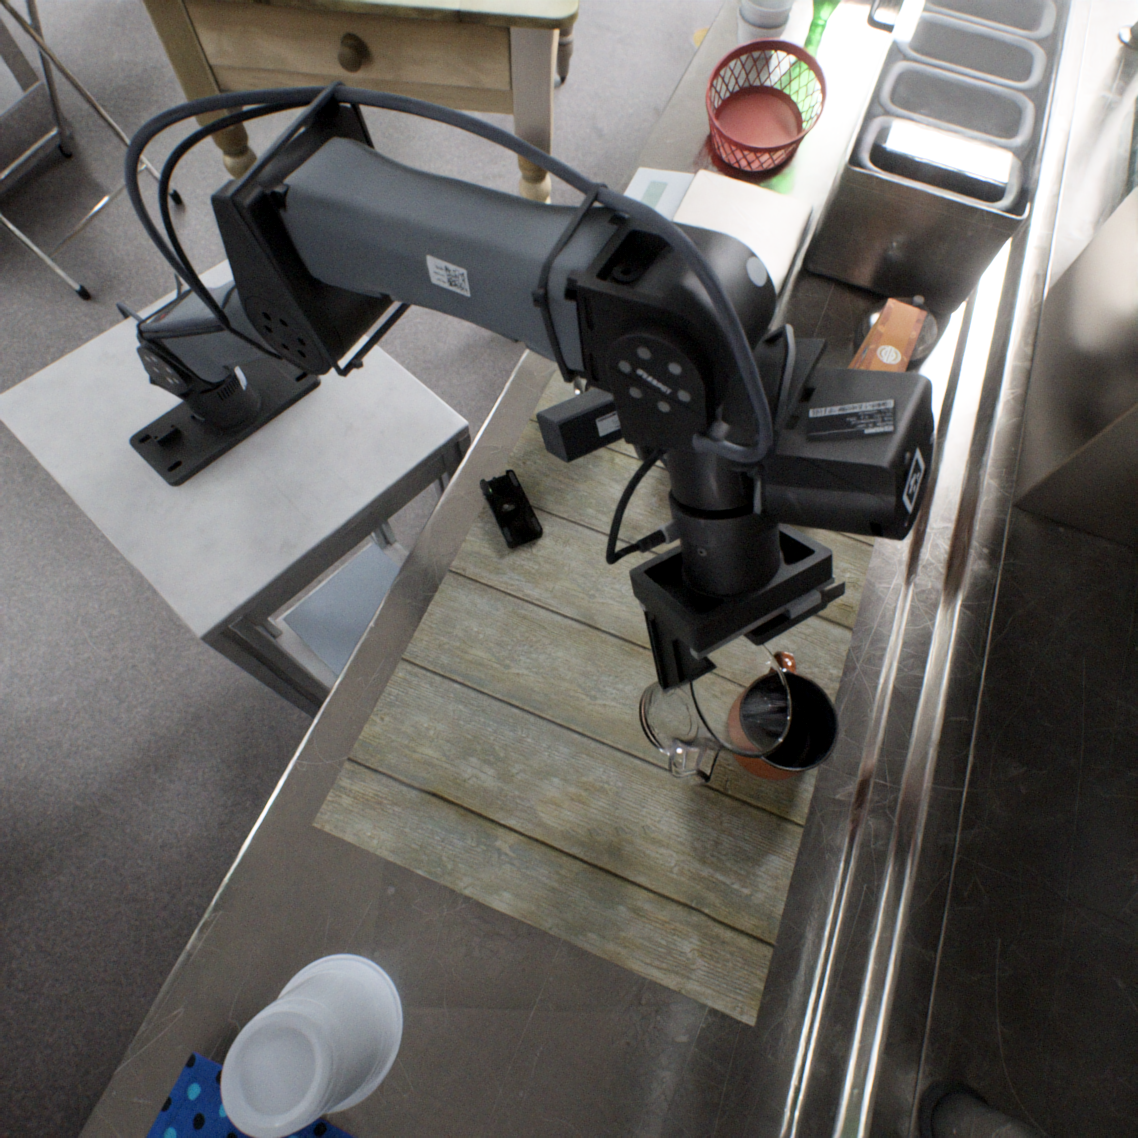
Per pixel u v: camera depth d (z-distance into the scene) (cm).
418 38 124.0
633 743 58.8
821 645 63.4
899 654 61.9
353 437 70.6
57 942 124.9
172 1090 47.6
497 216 30.7
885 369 60.5
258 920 52.2
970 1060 46.7
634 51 243.7
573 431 38.9
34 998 121.3
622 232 28.7
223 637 63.8
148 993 122.5
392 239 31.6
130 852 131.5
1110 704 57.6
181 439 68.2
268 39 125.5
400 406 72.5
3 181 199.6
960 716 56.5
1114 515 60.9
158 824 133.8
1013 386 71.0
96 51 228.1
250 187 32.5
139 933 126.2
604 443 40.1
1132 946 50.1
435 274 31.6
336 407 72.0
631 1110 48.7
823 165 91.3
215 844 132.9
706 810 56.9
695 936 53.1
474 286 31.0
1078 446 56.8
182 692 144.4
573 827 55.8
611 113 229.1
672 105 94.8
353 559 143.6
